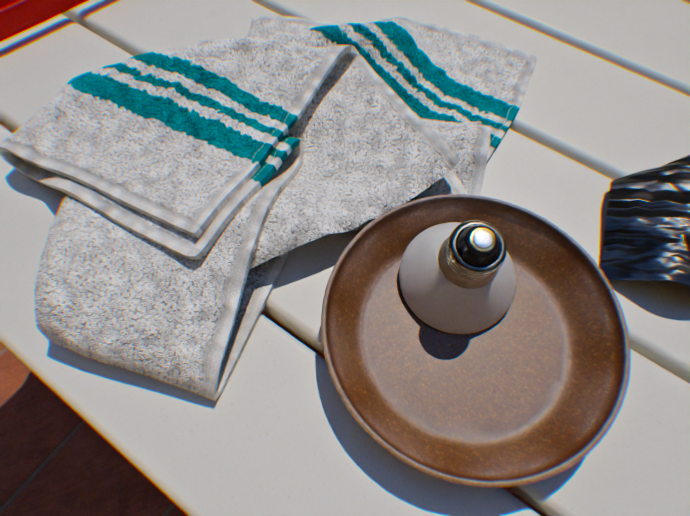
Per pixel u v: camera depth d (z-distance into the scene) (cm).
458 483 20.1
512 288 24.9
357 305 25.6
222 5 37.9
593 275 24.6
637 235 26.8
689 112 32.6
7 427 92.8
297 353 25.1
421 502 21.9
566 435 21.8
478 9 37.5
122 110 28.8
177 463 22.7
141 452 22.9
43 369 24.8
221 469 22.6
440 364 24.4
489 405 23.5
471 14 37.3
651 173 28.3
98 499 87.1
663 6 37.6
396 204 26.6
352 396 22.3
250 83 28.4
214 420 23.6
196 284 24.1
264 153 26.4
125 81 29.0
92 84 29.7
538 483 22.2
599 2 37.9
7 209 29.3
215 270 24.2
